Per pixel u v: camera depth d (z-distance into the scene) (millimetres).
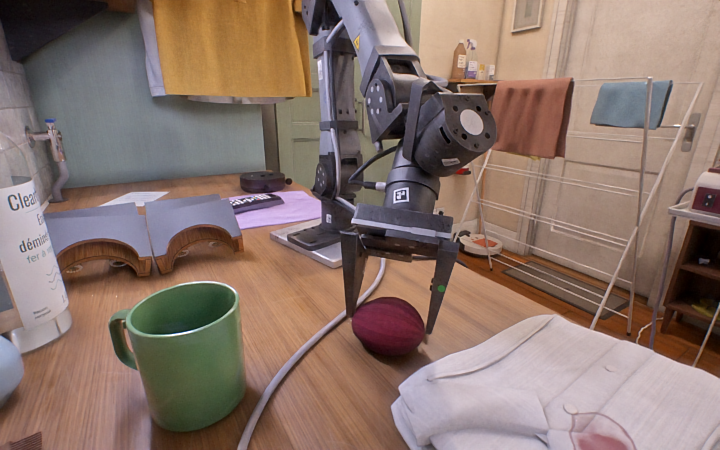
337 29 510
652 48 2001
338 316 421
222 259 585
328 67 537
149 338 246
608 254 2369
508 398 274
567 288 2320
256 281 515
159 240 514
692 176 1875
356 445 272
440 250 336
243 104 1227
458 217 3029
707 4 1793
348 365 354
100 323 415
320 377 338
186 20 932
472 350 340
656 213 2108
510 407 266
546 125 1521
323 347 379
